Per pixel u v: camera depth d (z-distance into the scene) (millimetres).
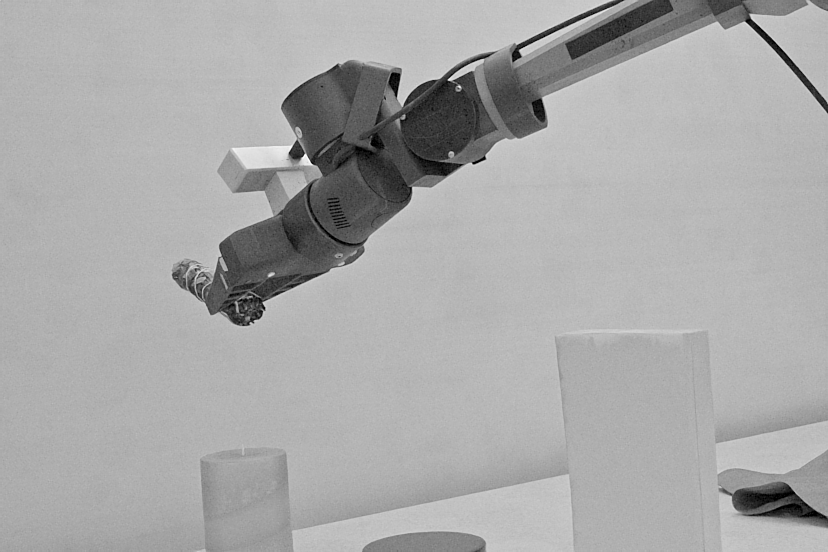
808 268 1640
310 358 1227
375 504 1264
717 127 1551
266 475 948
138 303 1130
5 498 1061
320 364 1233
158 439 1138
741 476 1197
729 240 1559
